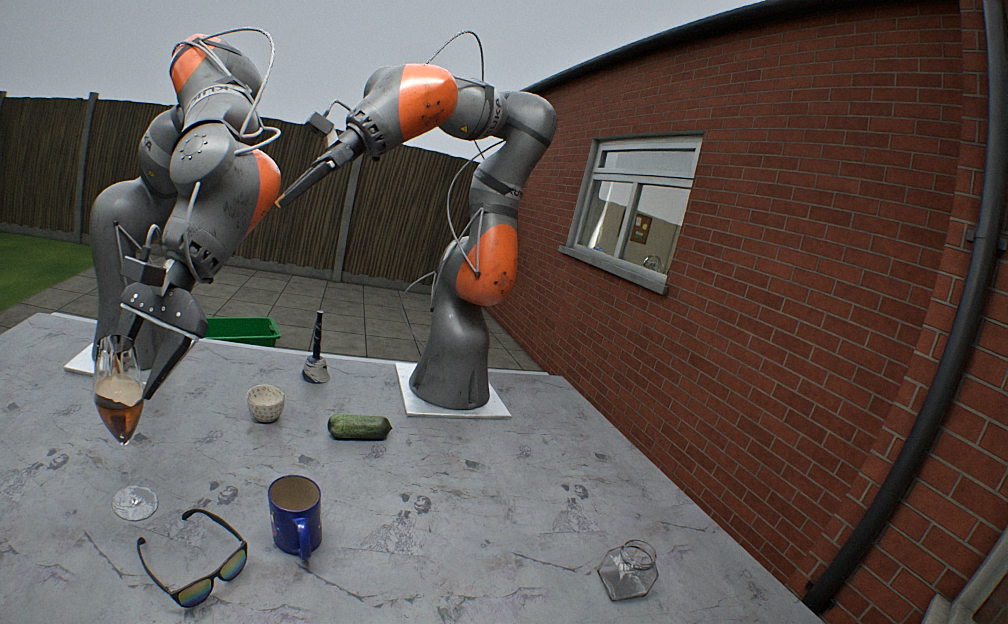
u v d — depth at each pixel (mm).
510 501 748
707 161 2101
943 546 521
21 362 494
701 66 2152
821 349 1393
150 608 279
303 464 674
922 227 1011
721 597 555
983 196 525
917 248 1031
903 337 1063
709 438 1868
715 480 1774
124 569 304
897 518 668
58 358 587
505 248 966
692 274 2147
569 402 1275
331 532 544
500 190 958
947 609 419
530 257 4102
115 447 483
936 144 931
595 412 1244
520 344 4049
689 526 757
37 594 180
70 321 739
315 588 433
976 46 491
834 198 1381
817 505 1254
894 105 1081
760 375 1661
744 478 1624
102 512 357
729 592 567
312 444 740
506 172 950
